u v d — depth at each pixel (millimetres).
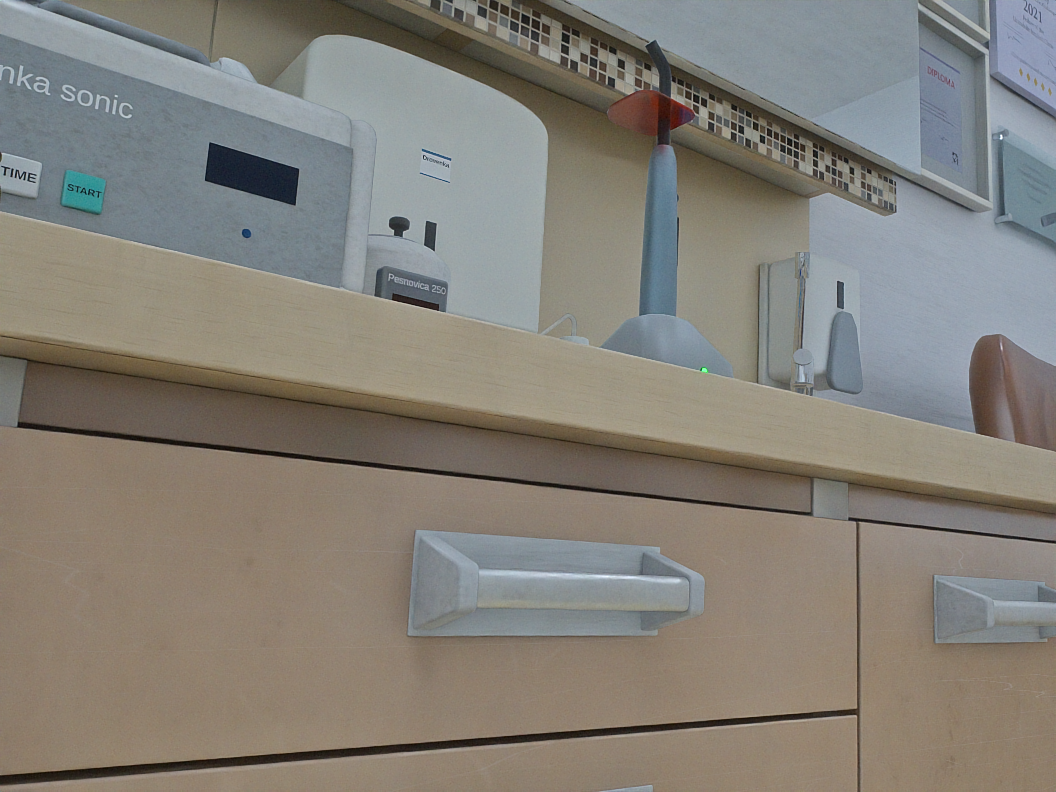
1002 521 716
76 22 553
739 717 495
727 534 504
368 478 383
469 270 927
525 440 459
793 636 527
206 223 581
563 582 394
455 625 398
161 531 333
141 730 322
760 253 1391
